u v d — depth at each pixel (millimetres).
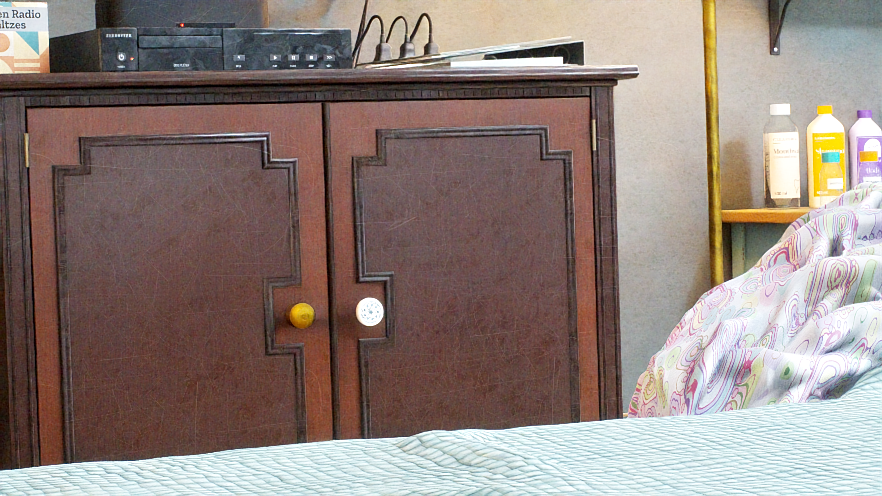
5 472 1543
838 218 2246
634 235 4296
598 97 3430
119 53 3313
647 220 4306
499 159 3367
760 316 2152
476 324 3359
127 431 3152
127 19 3448
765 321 2150
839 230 2241
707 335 2139
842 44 4469
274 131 3228
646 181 4303
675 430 1663
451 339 3343
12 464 3089
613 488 1392
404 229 3310
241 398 3217
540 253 3398
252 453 1613
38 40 3380
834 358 2112
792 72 4425
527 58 3402
